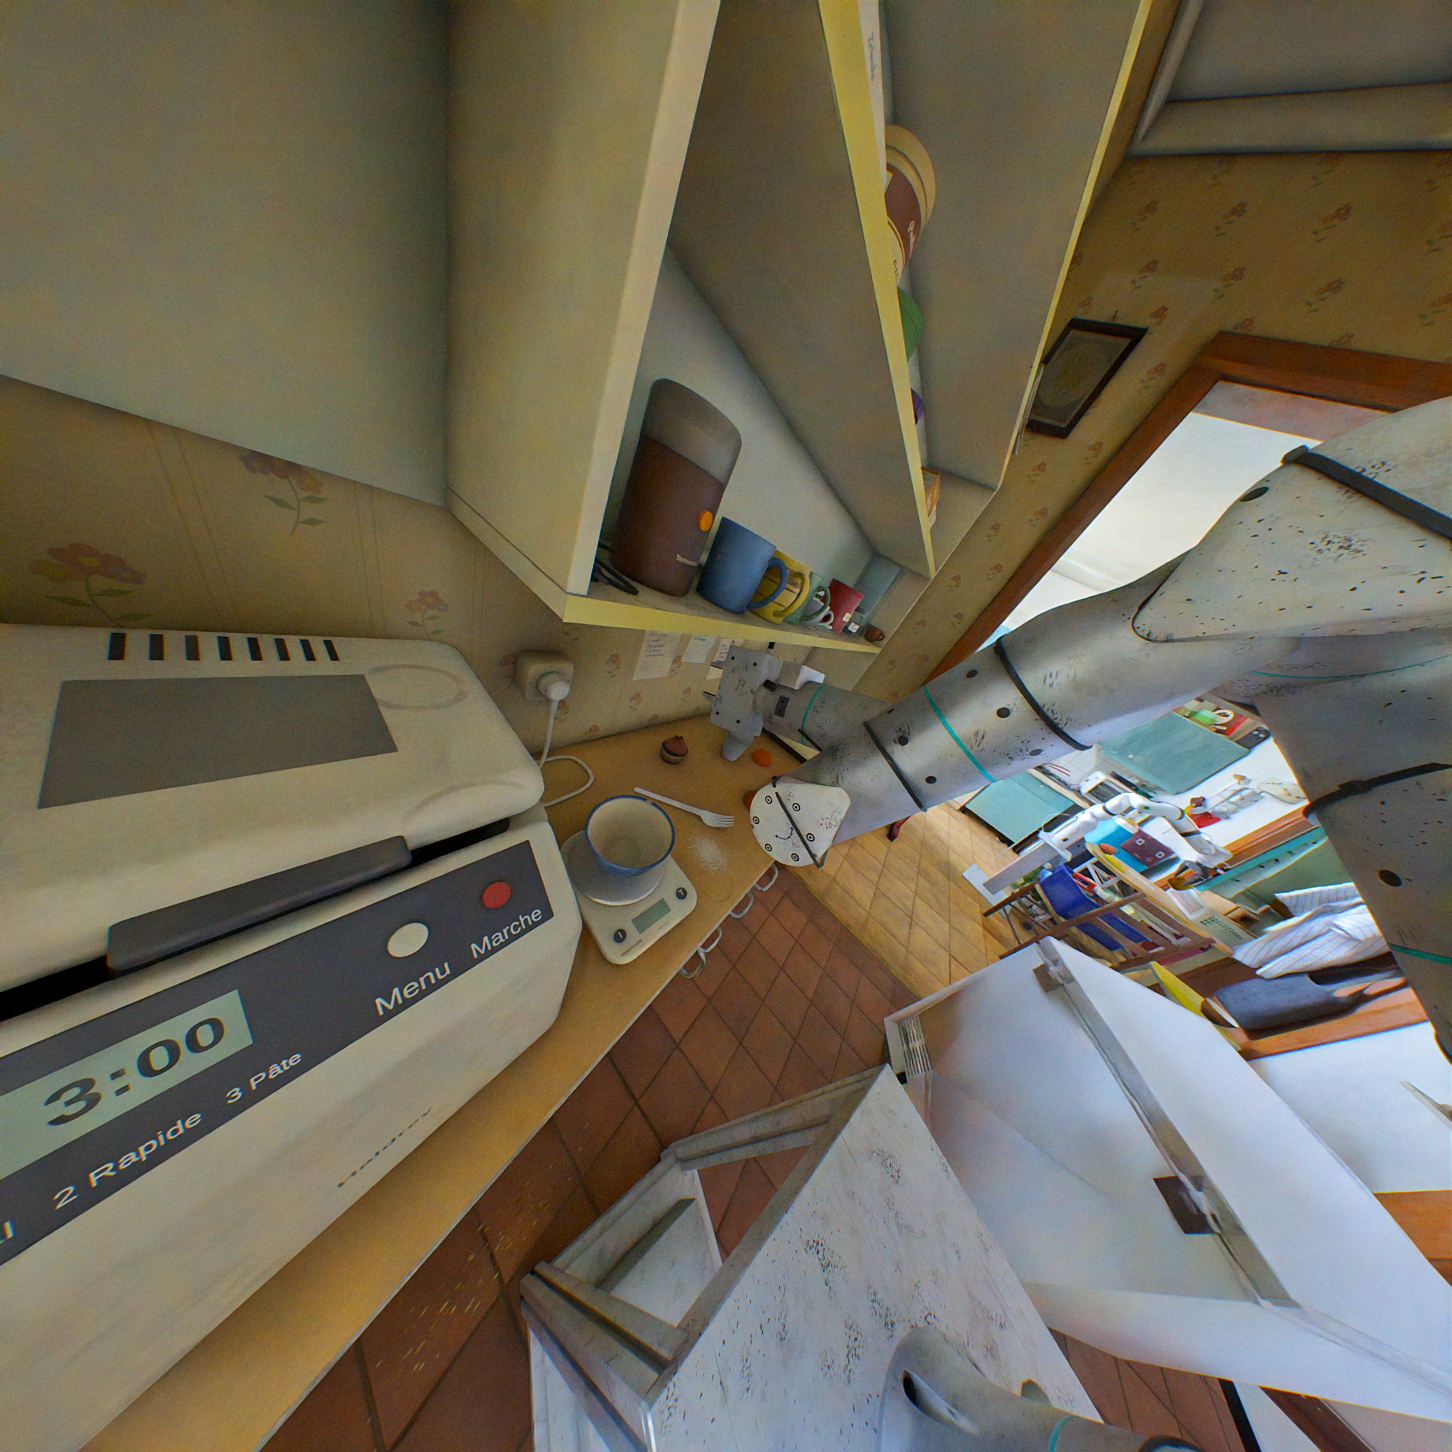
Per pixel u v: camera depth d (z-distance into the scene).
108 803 0.126
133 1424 0.153
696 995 1.132
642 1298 0.531
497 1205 0.663
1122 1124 0.662
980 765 0.244
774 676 0.535
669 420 0.263
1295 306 0.685
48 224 0.146
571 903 0.237
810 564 0.894
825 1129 0.369
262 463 0.229
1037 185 0.358
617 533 0.316
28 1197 0.095
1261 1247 0.493
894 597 1.184
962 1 0.279
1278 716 0.196
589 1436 0.436
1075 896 1.916
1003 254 0.432
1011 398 0.639
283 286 0.192
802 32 0.139
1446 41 0.533
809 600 0.584
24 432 0.172
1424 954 0.146
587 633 0.526
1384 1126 1.189
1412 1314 0.515
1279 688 0.194
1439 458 0.123
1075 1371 0.827
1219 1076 0.782
